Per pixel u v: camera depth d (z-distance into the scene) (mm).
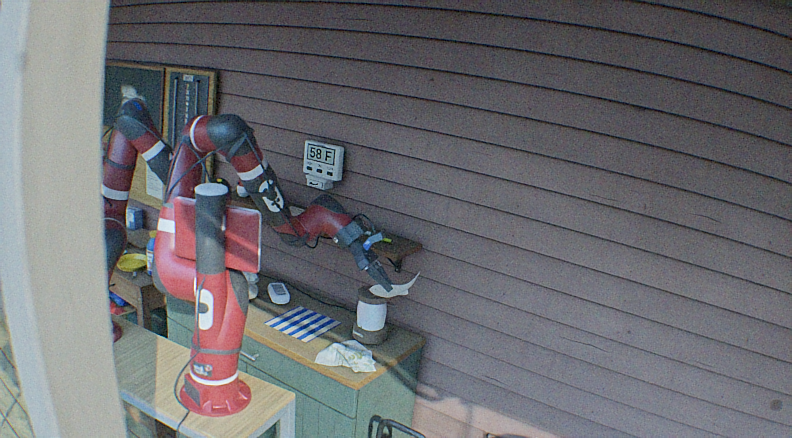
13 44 592
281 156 2446
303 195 2415
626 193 1721
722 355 1638
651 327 1757
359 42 2124
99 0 659
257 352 2132
